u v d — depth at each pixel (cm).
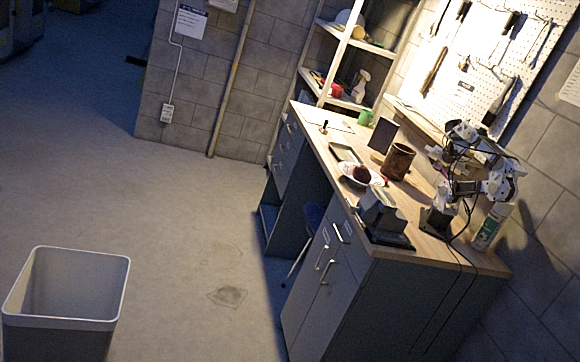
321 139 209.8
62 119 314.4
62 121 311.7
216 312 201.1
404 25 263.4
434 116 212.1
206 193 292.9
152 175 289.1
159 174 293.4
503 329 151.9
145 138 331.5
